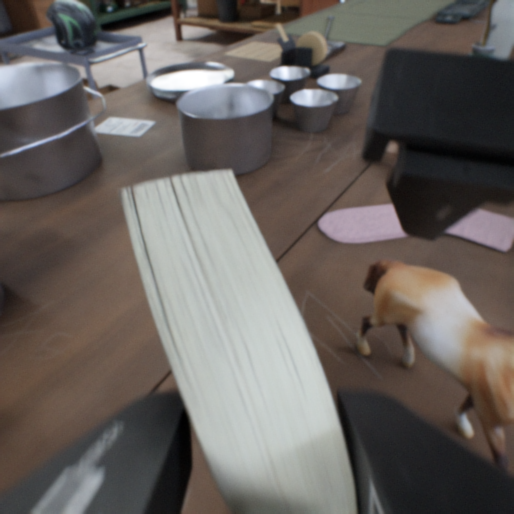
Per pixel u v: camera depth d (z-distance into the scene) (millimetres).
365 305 465
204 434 105
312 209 615
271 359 114
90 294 496
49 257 554
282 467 101
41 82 768
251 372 112
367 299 472
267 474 100
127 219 137
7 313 478
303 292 484
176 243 132
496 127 106
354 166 709
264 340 117
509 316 444
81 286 508
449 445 93
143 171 726
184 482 113
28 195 664
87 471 87
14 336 451
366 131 129
